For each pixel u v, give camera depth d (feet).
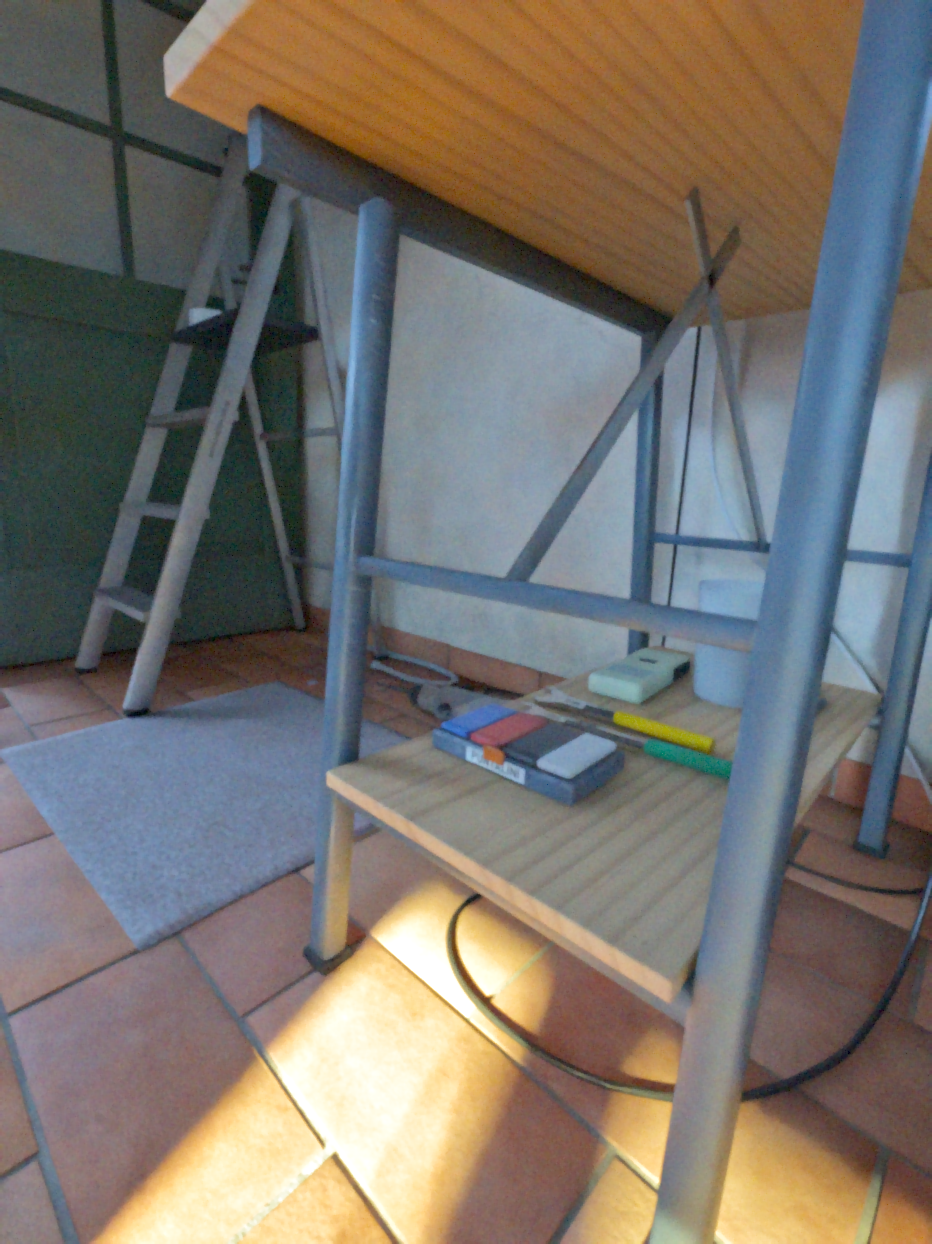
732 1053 1.051
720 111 1.423
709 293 1.917
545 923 1.269
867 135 0.862
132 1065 1.655
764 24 1.158
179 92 1.411
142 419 5.231
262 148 1.460
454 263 4.613
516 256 2.183
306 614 6.797
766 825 0.996
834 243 0.895
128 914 2.212
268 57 1.286
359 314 1.705
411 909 2.299
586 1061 1.702
